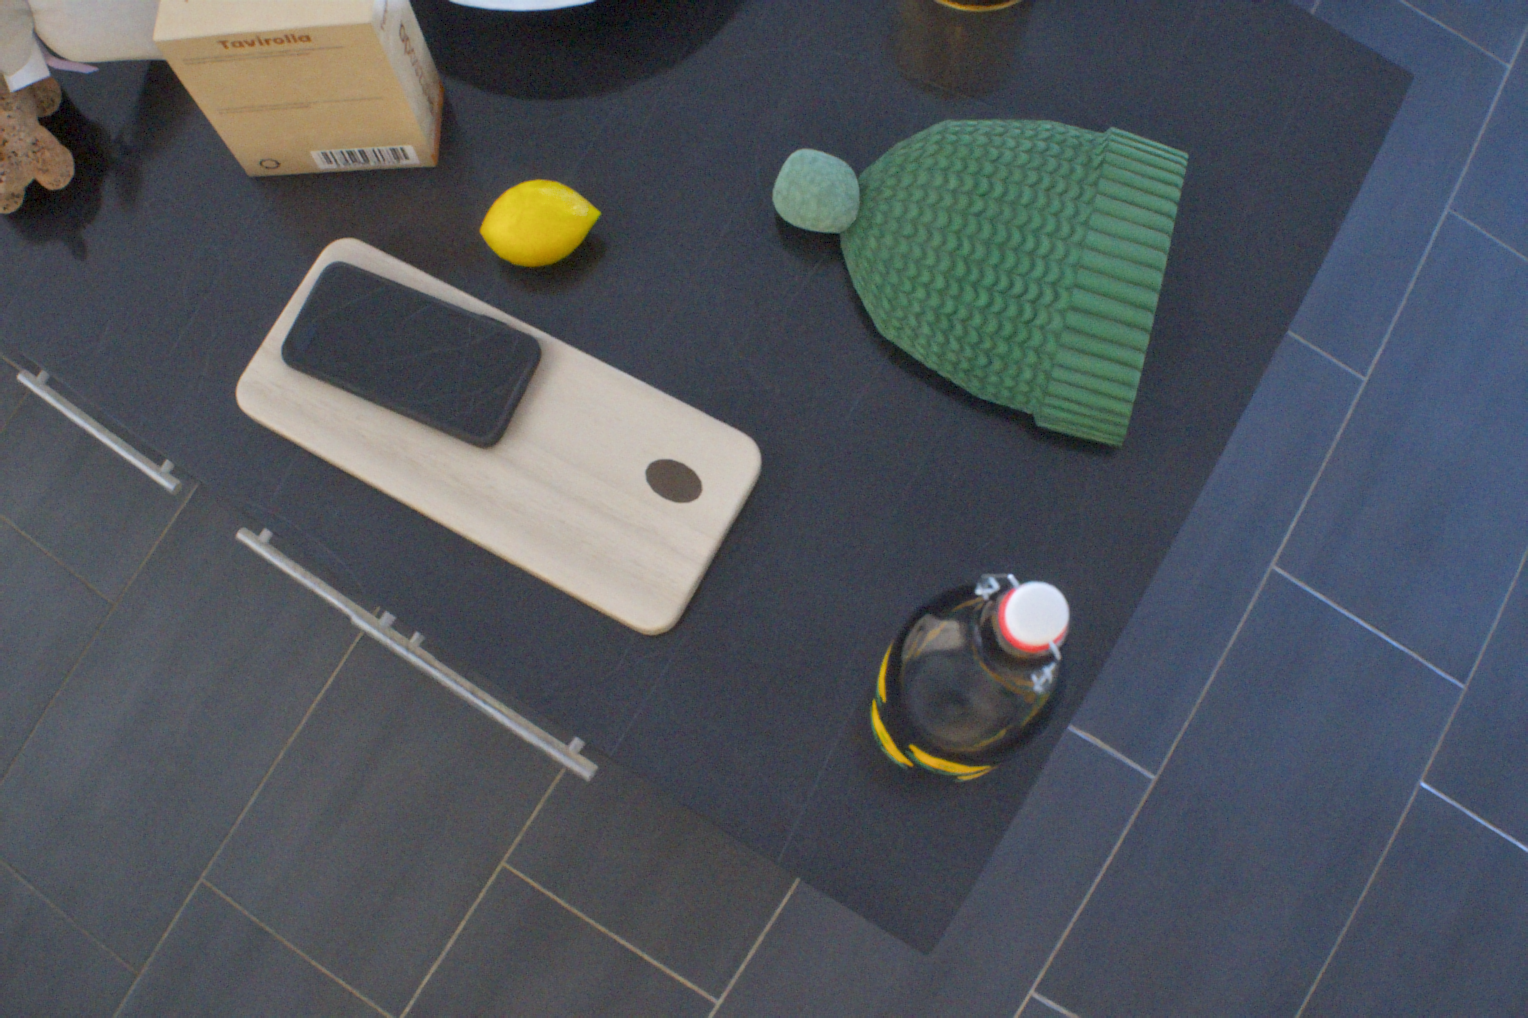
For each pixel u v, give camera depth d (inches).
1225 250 34.43
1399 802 65.74
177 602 68.29
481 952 64.23
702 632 32.12
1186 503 32.83
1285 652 67.61
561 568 31.75
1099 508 32.81
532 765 66.39
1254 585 68.44
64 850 65.19
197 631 67.93
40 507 69.52
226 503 69.55
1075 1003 63.60
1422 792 65.85
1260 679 67.29
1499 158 74.46
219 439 33.27
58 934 64.15
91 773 66.15
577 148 35.11
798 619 32.19
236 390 33.57
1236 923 64.43
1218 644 67.73
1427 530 69.10
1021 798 31.18
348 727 66.80
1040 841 65.48
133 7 33.83
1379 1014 63.22
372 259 33.63
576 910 64.73
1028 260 33.28
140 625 68.00
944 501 32.85
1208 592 68.36
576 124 35.29
